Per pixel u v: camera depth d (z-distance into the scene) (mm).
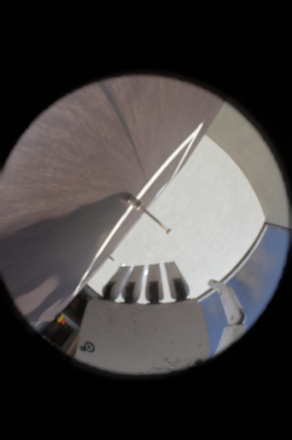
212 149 732
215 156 749
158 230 1120
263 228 695
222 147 661
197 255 1075
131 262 1302
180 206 1007
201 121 91
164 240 1130
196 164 850
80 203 59
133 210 263
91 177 51
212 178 839
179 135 96
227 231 916
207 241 1010
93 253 200
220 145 660
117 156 55
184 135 109
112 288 58
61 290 132
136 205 154
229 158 686
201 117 74
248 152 344
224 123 304
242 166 599
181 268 1161
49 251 52
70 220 60
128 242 1240
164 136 74
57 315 235
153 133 58
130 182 109
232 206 836
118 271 89
